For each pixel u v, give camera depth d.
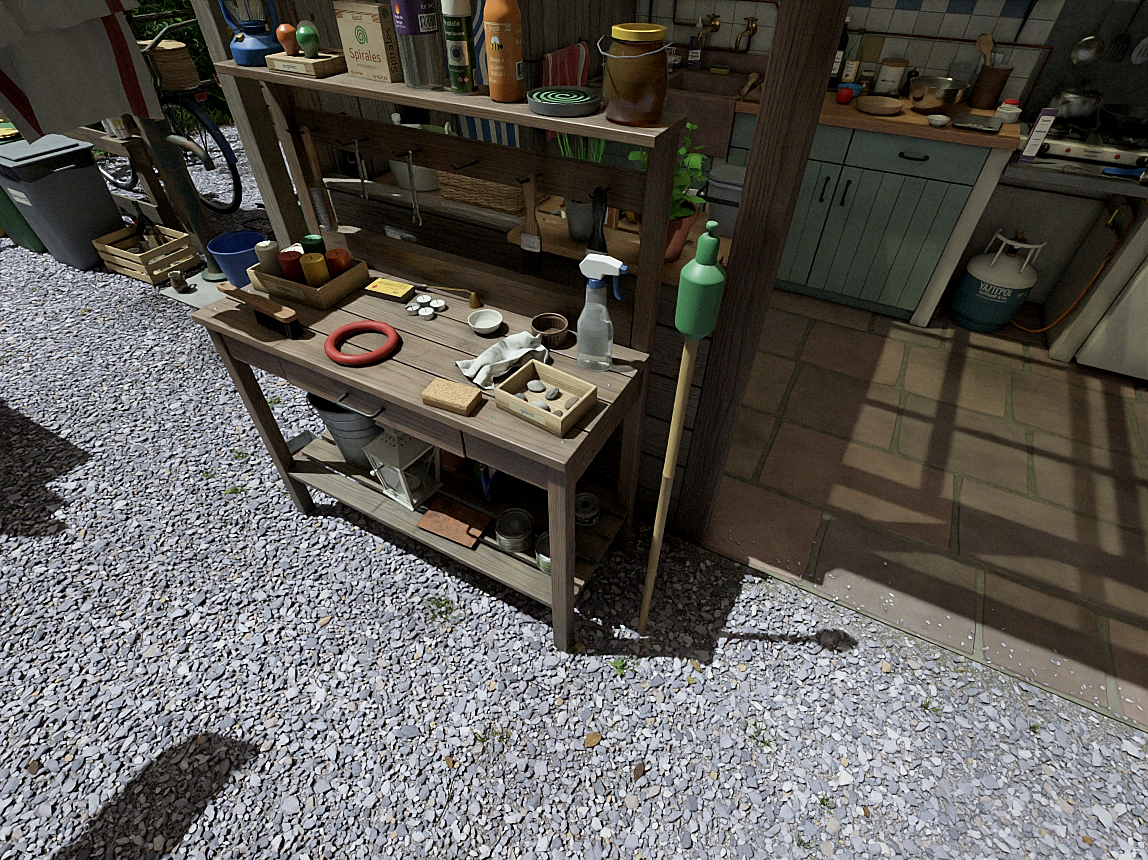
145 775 1.408
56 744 1.460
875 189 2.633
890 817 1.362
